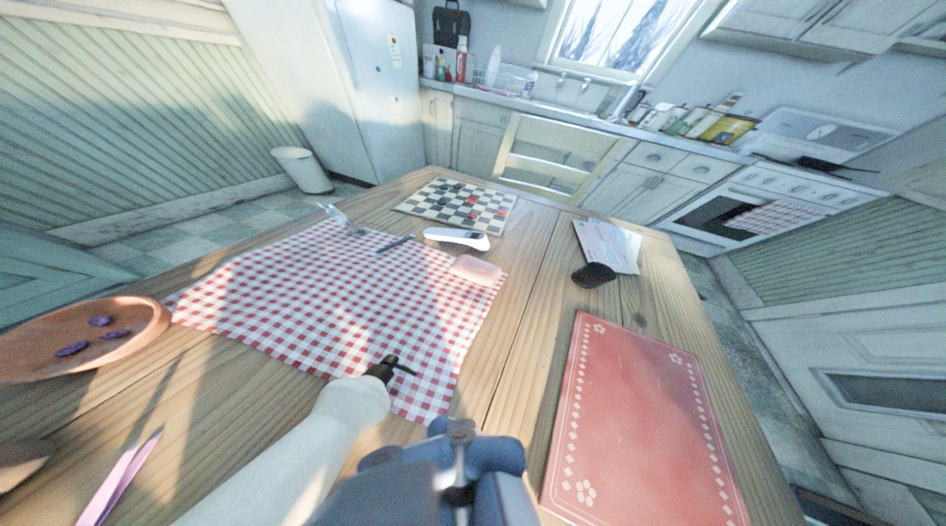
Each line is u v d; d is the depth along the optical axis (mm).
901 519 664
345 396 144
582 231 489
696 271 1659
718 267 1675
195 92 969
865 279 997
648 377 257
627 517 167
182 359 197
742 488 196
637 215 1694
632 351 280
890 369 823
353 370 211
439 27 1325
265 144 1294
